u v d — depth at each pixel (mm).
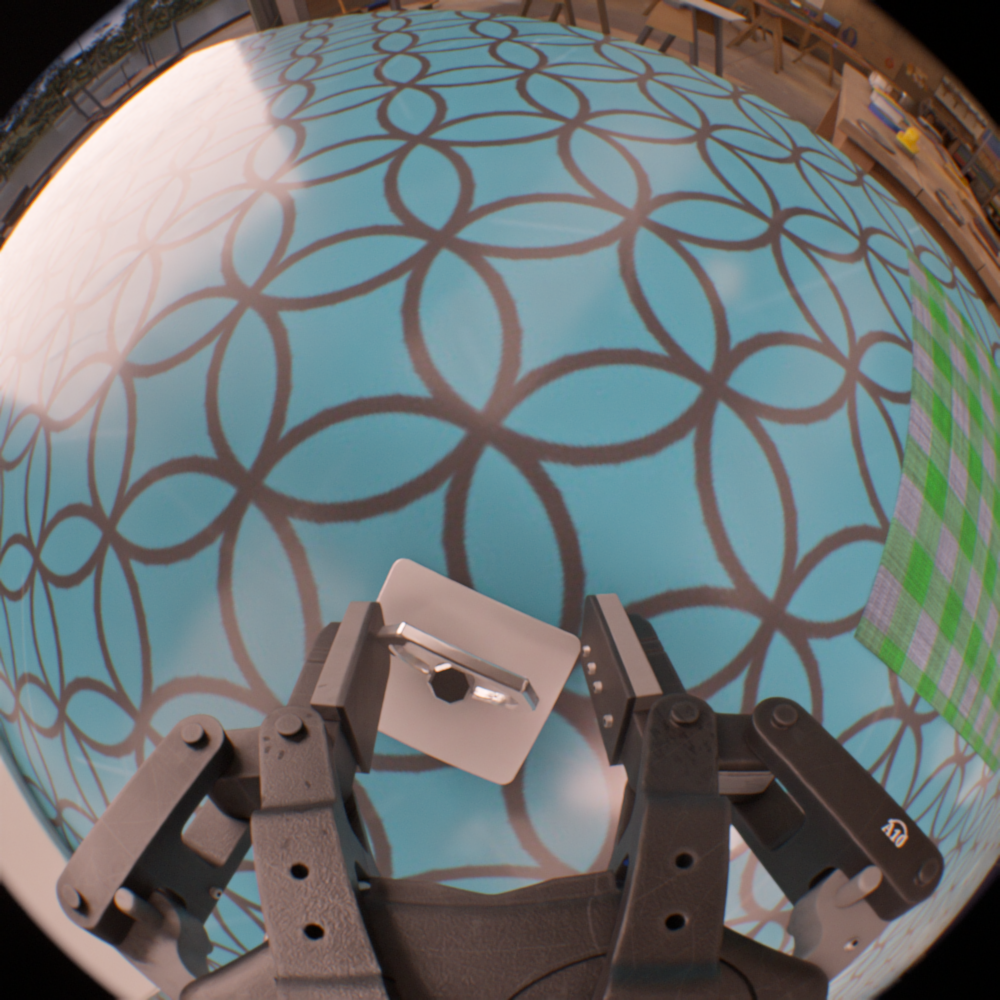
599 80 165
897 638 113
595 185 145
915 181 315
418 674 113
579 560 122
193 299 139
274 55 195
